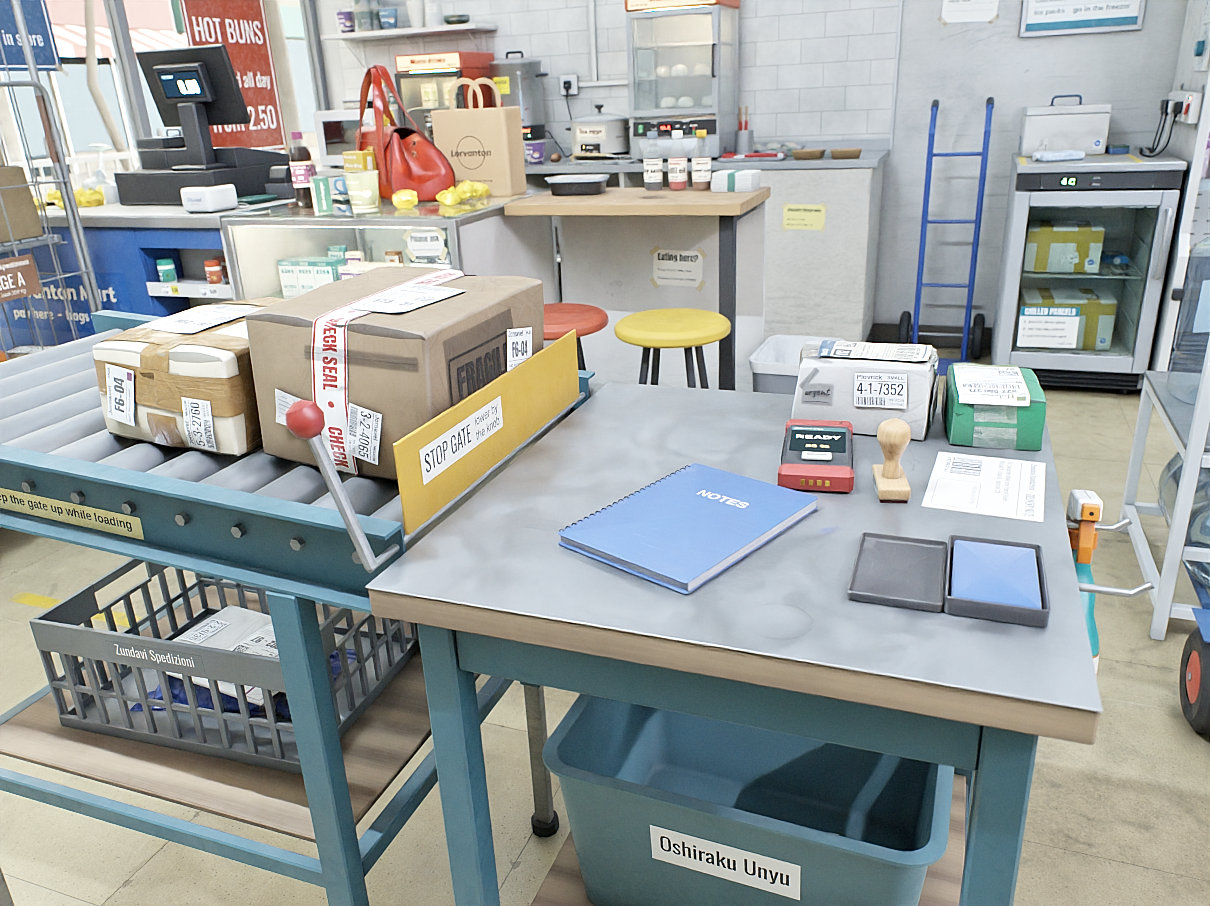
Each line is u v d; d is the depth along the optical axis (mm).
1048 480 927
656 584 769
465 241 2467
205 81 2846
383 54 4759
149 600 1416
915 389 1022
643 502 893
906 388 1023
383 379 910
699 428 1114
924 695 636
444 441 910
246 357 999
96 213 2858
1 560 2670
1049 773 1668
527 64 4274
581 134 4170
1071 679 625
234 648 1324
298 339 933
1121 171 3229
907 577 755
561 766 998
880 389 1036
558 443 1089
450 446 922
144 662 1184
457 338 934
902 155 4061
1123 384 3501
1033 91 3802
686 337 2275
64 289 2844
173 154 3055
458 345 936
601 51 4359
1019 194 3367
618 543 815
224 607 1525
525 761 1760
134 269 2865
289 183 2998
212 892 1504
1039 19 3701
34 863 1582
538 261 2905
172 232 2759
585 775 983
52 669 1260
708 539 814
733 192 2602
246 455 1076
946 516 862
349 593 882
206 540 938
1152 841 1514
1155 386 2249
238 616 1411
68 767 1207
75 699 1258
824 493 923
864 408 1054
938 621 698
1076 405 3465
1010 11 3733
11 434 1105
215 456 1039
